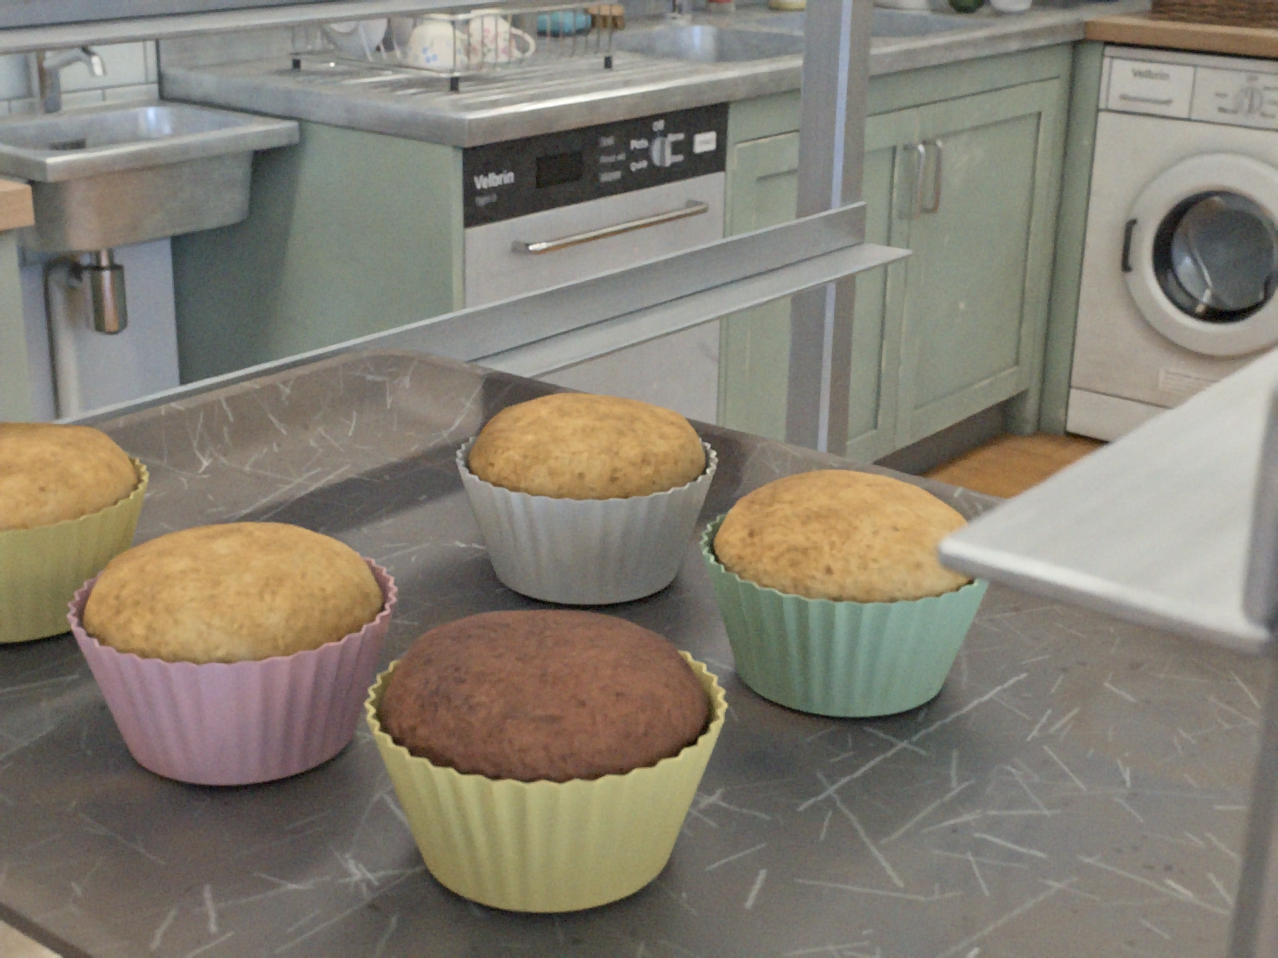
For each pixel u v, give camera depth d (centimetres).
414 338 65.8
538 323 71.1
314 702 37.6
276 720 37.3
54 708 41.3
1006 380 389.1
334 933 33.2
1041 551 15.8
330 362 61.7
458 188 243.3
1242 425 19.3
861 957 32.9
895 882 35.2
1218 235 409.9
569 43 320.0
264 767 37.9
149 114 264.8
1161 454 18.3
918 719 41.7
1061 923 34.0
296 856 35.7
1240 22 366.5
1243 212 405.6
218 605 36.6
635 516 45.7
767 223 305.0
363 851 35.9
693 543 51.4
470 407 60.8
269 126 251.5
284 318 270.2
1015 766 39.7
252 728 37.1
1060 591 15.4
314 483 55.4
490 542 47.5
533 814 32.3
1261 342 367.4
